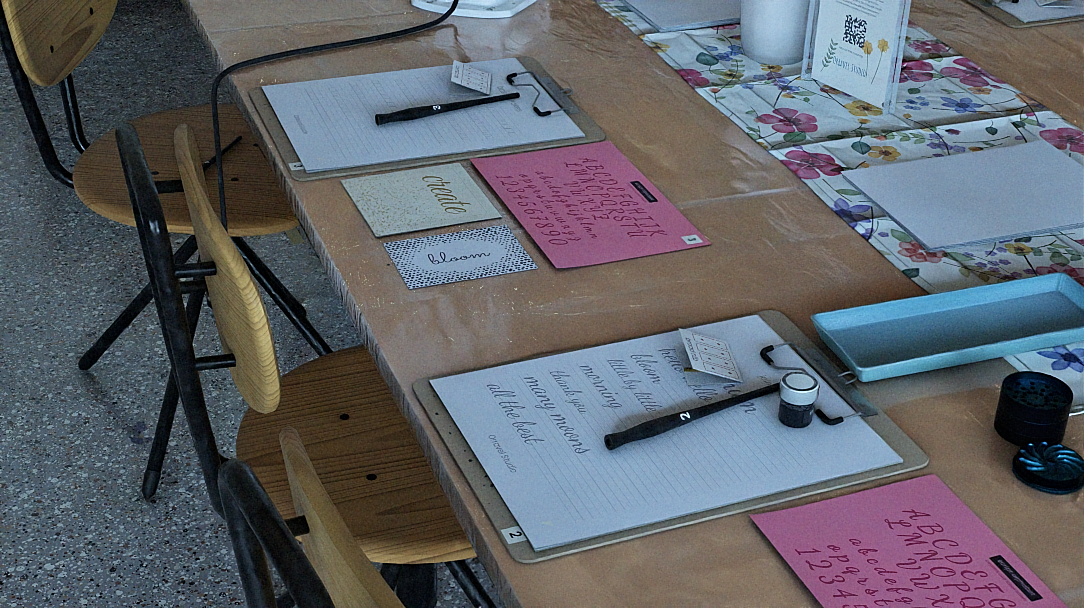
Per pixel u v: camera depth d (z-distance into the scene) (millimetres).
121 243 3060
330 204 1576
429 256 1487
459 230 1536
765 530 1147
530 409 1268
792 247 1523
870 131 1754
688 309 1419
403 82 1828
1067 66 1935
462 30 1988
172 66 3815
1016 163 1679
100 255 3018
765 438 1242
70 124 2434
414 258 1483
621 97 1821
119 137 1557
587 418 1259
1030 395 1260
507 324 1389
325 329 2810
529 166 1657
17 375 2662
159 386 2644
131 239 3074
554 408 1270
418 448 1780
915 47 1972
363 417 1828
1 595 2195
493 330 1380
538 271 1471
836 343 1333
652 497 1174
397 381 1310
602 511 1159
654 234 1536
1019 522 1169
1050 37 2018
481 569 2267
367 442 1787
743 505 1173
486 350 1352
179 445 2504
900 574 1113
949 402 1302
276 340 2775
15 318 2816
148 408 2589
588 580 1102
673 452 1223
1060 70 1924
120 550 2283
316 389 1874
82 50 2346
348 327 2818
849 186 1635
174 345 1534
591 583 1099
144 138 2442
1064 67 1932
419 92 1804
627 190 1615
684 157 1688
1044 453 1226
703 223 1561
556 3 2079
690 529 1153
